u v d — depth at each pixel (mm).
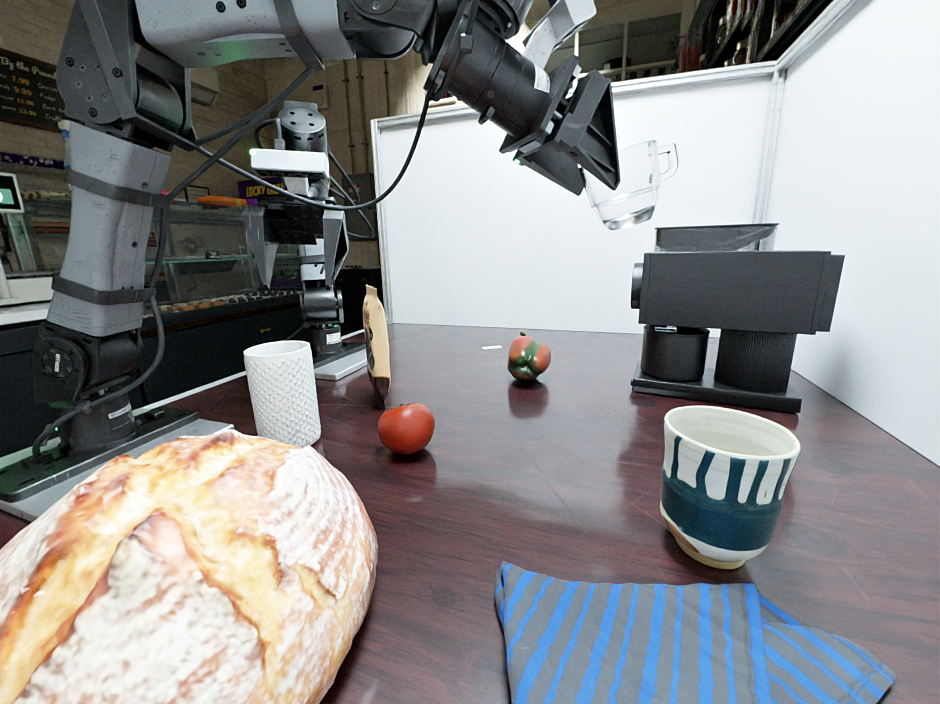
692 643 211
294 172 481
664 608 229
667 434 271
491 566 275
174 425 474
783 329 487
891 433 441
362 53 366
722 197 857
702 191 867
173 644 143
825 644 203
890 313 453
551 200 979
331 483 247
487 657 213
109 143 328
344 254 555
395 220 1134
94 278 356
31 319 1121
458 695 194
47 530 164
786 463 227
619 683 188
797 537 292
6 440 1111
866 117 512
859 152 524
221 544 175
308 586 184
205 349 1660
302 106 512
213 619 151
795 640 207
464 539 302
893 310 449
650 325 604
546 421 503
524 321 1077
